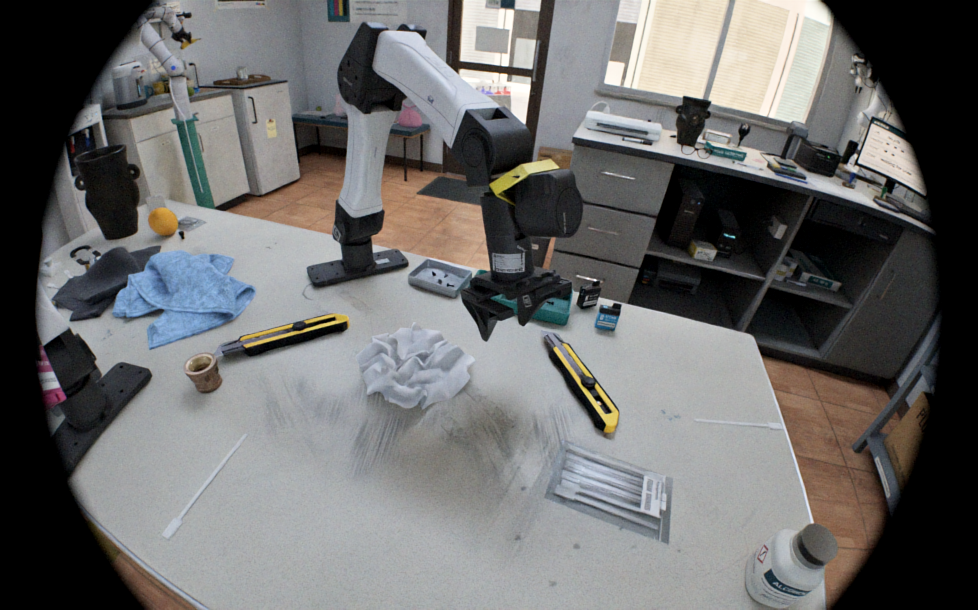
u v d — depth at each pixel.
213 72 2.801
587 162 1.703
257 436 0.482
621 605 0.363
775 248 1.737
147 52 2.215
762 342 1.929
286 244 0.887
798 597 0.332
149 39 1.645
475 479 0.467
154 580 0.916
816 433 1.582
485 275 0.522
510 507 0.442
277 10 3.177
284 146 3.131
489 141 0.416
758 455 0.523
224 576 0.346
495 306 0.478
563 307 0.772
